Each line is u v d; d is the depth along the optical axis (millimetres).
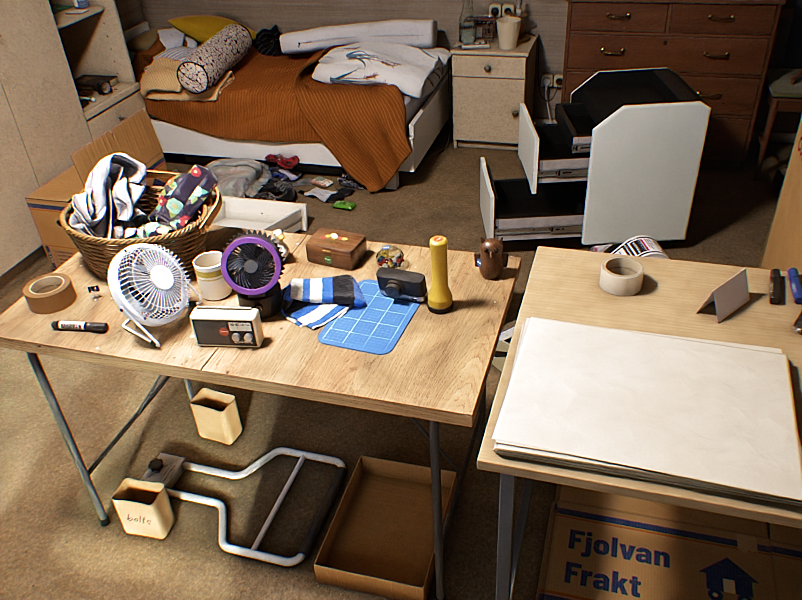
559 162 2997
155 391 2335
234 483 2275
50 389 1870
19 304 1847
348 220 3629
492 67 3928
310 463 2326
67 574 2037
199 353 1644
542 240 3373
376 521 2123
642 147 2934
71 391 2676
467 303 1747
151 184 3434
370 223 3592
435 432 1541
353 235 1923
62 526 2174
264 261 1662
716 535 1933
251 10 4563
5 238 3167
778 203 2291
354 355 1609
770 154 3987
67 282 1826
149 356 1645
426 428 2426
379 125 3621
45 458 2406
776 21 3369
